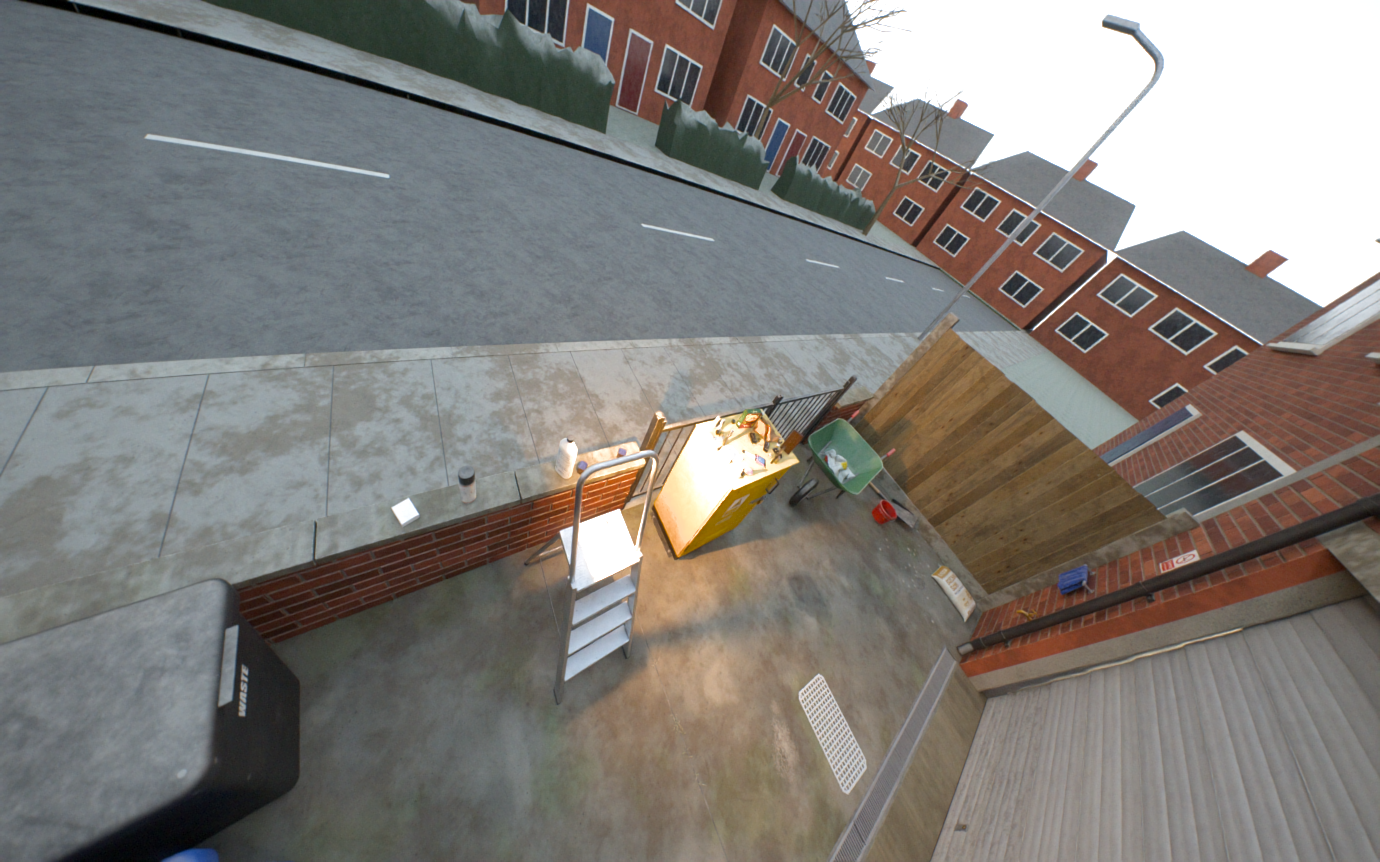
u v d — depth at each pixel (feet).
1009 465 10.338
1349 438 8.310
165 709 2.494
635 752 5.712
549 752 5.304
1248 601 5.693
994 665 8.875
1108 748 5.813
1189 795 4.490
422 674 5.268
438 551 5.433
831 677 7.865
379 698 4.930
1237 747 4.518
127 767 2.274
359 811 4.258
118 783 2.226
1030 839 5.461
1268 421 11.677
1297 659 4.838
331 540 4.153
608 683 6.153
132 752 2.319
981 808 6.579
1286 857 3.418
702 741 6.169
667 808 5.439
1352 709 3.958
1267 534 6.062
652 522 8.510
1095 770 5.652
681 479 7.455
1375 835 3.088
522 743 5.247
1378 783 3.342
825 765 6.700
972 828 6.351
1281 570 5.398
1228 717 4.891
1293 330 17.040
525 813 4.819
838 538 10.745
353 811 4.239
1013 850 5.525
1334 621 4.855
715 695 6.710
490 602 6.194
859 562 10.467
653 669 6.568
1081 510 9.188
